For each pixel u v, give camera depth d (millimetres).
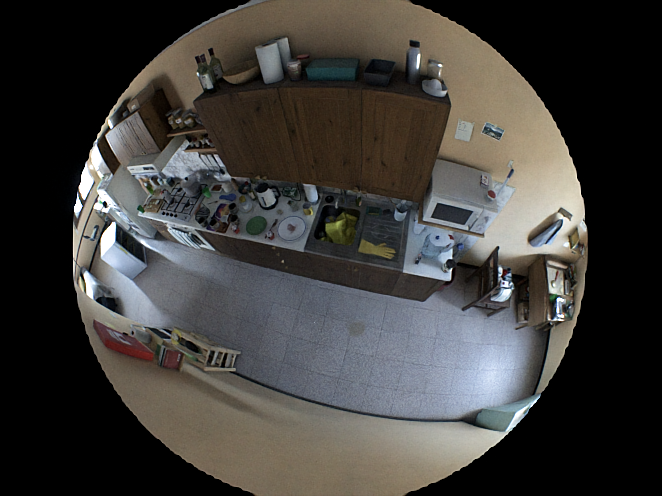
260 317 2586
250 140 1304
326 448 934
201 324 2581
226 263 2941
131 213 2664
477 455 562
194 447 468
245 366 2329
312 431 1184
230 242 2328
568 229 1347
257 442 789
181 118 1446
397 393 2080
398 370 2196
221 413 989
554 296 1498
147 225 3061
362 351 2331
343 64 880
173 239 2958
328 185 1528
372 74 817
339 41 900
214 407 1033
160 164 1609
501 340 2152
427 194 1446
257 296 2705
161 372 1125
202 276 2883
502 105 886
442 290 2540
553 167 993
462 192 1279
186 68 1093
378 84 866
